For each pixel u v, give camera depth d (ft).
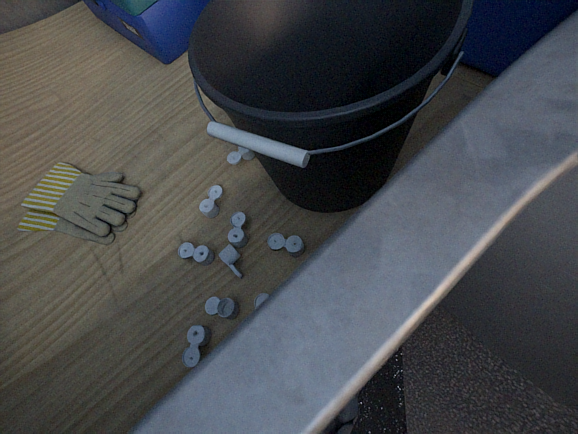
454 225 0.316
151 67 2.629
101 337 1.650
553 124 0.343
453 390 2.623
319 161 1.143
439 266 0.302
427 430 2.550
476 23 1.734
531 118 0.351
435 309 2.914
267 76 1.649
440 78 1.956
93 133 2.402
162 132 2.246
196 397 0.294
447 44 0.886
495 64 1.788
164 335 1.586
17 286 1.903
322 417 0.269
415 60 1.320
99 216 1.919
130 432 0.296
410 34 1.303
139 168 2.136
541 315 1.464
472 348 2.722
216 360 0.305
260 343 0.304
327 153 1.086
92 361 1.603
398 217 0.332
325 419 0.269
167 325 1.606
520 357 1.635
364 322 0.293
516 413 2.527
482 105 0.372
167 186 2.015
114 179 2.032
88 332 1.678
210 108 2.255
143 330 1.620
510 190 0.320
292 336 0.301
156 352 1.556
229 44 1.374
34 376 1.636
